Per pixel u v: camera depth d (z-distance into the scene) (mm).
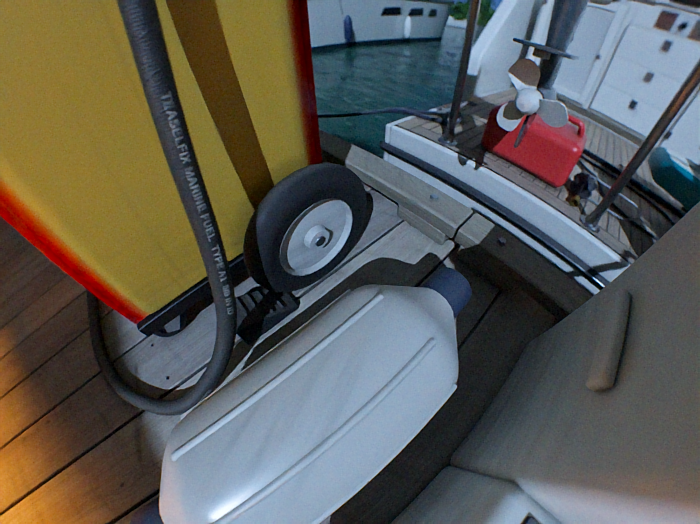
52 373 362
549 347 297
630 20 728
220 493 154
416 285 514
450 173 892
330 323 272
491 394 363
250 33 201
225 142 268
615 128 1185
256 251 340
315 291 503
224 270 266
